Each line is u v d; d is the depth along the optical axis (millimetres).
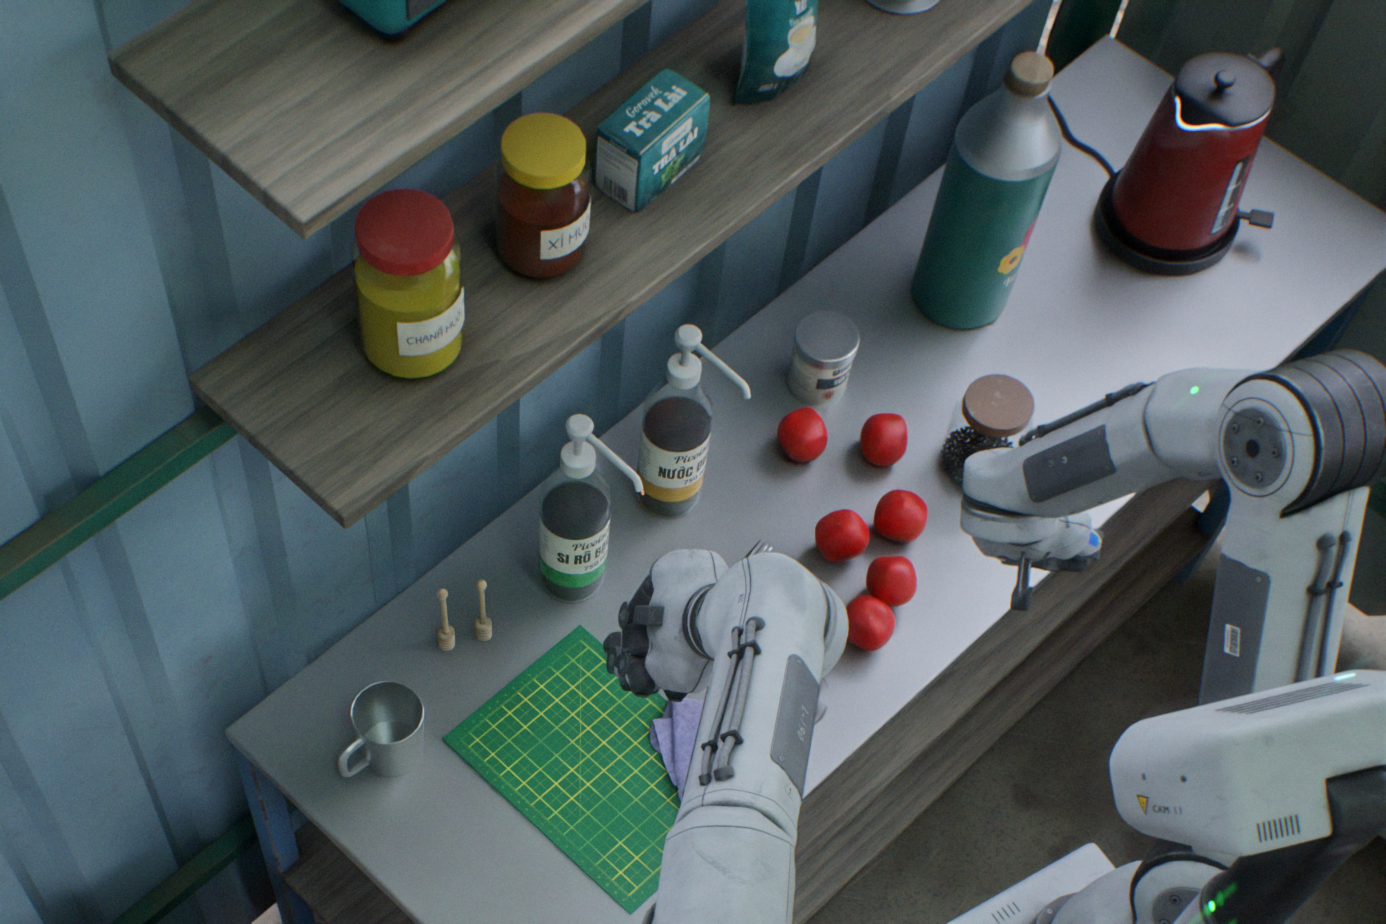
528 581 2171
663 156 1786
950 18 1954
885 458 2230
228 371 1717
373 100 1381
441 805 2033
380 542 2314
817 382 2263
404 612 2146
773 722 1179
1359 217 2464
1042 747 3010
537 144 1679
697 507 2227
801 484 2247
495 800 2038
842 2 1960
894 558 2134
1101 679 3072
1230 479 1357
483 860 2005
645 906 1986
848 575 2189
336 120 1371
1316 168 2617
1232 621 1399
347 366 1724
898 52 1930
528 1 1433
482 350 1738
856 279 2397
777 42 1825
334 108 1376
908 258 2415
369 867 1996
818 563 2196
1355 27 2449
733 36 1934
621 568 2184
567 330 1753
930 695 2513
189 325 1757
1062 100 2548
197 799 2395
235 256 1704
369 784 2042
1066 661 2921
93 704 2037
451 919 1972
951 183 2195
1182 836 1015
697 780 1150
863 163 2559
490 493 2445
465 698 2096
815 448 2224
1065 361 2345
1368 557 2998
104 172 1516
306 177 1345
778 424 2288
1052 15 3776
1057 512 1587
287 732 2069
